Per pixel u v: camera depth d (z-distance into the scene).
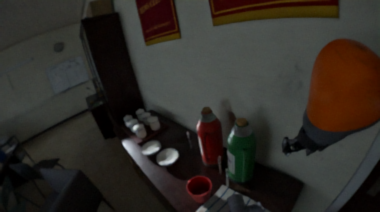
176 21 0.757
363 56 0.107
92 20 1.123
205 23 0.640
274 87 0.539
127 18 1.195
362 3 0.206
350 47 0.120
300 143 0.319
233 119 0.786
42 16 2.073
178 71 0.967
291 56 0.438
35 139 3.313
